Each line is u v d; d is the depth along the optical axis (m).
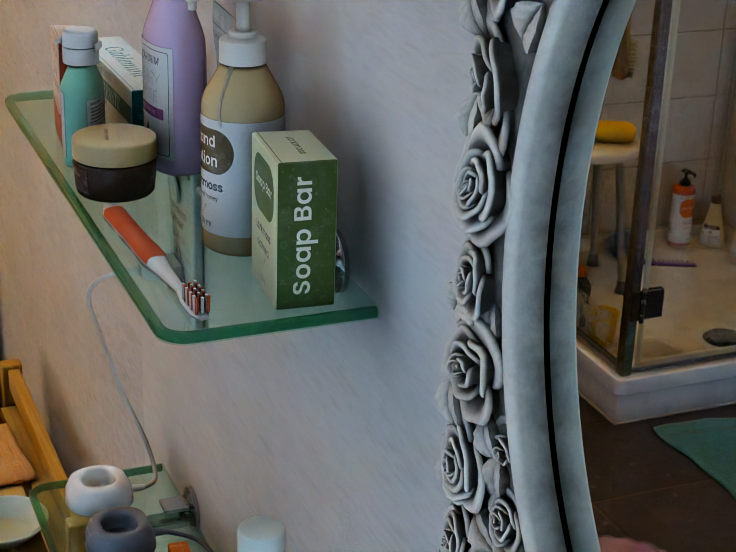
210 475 1.330
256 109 0.917
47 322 2.038
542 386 0.693
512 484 0.714
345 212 0.943
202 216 0.959
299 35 0.982
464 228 0.705
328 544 1.051
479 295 0.701
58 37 1.081
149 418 1.529
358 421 0.966
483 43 0.666
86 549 1.318
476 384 0.730
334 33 0.924
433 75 0.798
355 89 0.903
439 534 0.865
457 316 0.735
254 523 0.983
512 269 0.676
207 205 0.949
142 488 1.410
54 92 1.171
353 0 0.889
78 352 1.851
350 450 0.987
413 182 0.839
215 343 1.262
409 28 0.820
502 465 0.711
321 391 1.026
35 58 1.884
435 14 0.787
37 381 2.181
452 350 0.734
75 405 1.915
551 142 0.651
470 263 0.709
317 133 0.973
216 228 0.948
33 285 2.111
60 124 1.142
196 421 1.353
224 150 0.926
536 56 0.630
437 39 0.788
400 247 0.868
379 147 0.879
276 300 0.879
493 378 0.716
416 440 0.880
